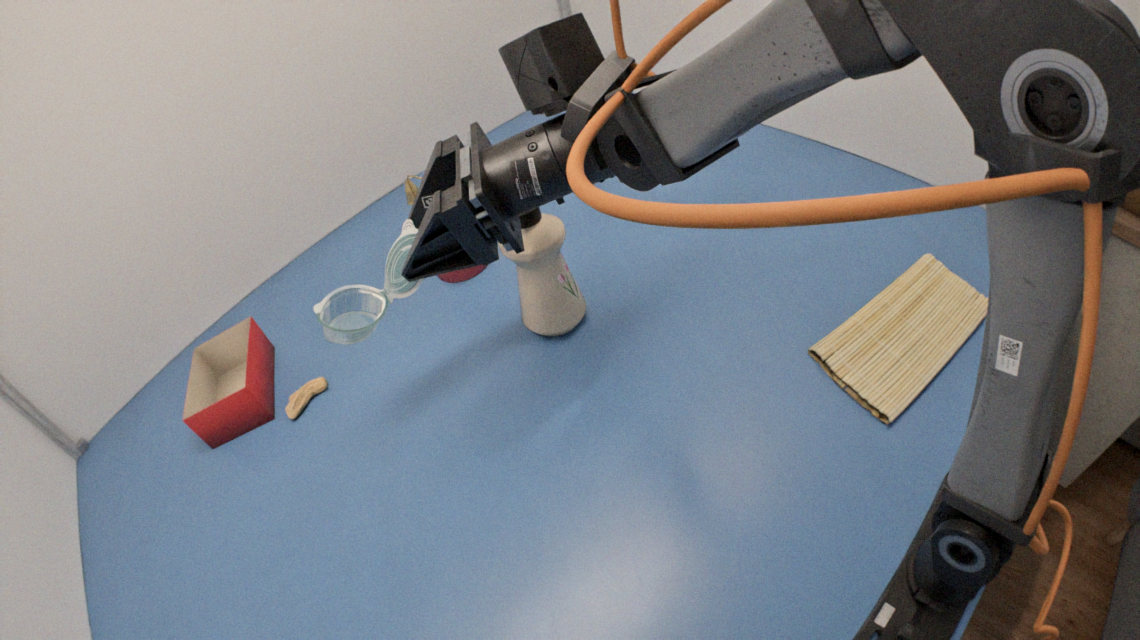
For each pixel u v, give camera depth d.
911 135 0.633
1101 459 0.910
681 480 0.444
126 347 0.652
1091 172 0.092
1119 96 0.079
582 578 0.400
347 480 0.507
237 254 0.755
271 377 0.628
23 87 0.378
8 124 0.382
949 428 0.406
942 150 0.605
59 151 0.456
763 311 0.555
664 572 0.390
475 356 0.593
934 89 0.555
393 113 0.850
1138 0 0.266
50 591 0.368
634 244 0.673
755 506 0.411
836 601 0.337
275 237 0.796
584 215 0.739
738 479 0.432
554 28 0.324
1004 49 0.103
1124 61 0.073
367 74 0.777
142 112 0.532
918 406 0.432
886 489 0.388
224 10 0.549
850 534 0.371
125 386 0.670
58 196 0.479
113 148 0.521
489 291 0.665
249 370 0.567
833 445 0.431
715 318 0.562
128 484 0.553
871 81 0.629
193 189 0.650
